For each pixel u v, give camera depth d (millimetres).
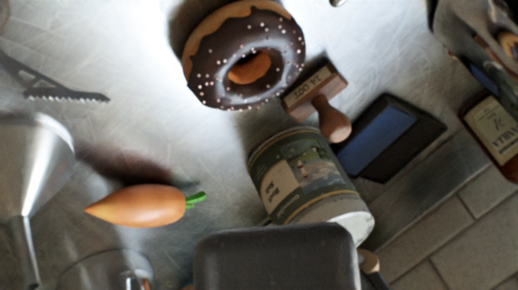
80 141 540
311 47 568
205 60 475
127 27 468
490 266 754
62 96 353
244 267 66
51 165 510
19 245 473
